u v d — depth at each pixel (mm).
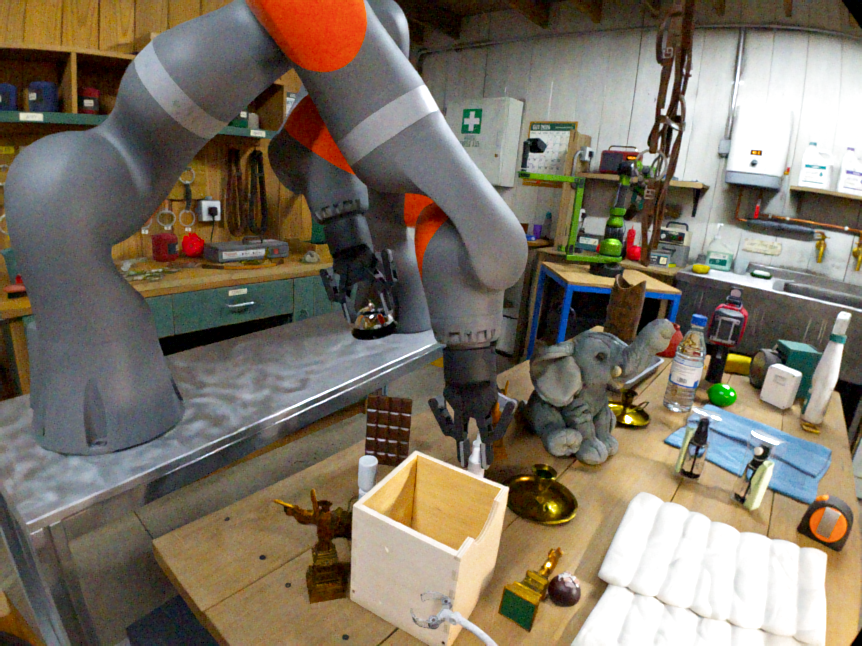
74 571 546
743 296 2212
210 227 2106
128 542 1511
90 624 575
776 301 2113
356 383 965
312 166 712
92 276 589
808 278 2436
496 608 493
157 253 1808
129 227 645
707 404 1005
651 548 560
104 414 640
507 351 3550
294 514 591
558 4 3102
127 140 601
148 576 1387
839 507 569
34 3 1346
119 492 583
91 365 624
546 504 620
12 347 1285
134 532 1560
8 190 526
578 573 547
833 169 2257
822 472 765
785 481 740
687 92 2694
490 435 645
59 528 521
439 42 3820
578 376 758
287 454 2121
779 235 2515
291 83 2215
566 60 3156
